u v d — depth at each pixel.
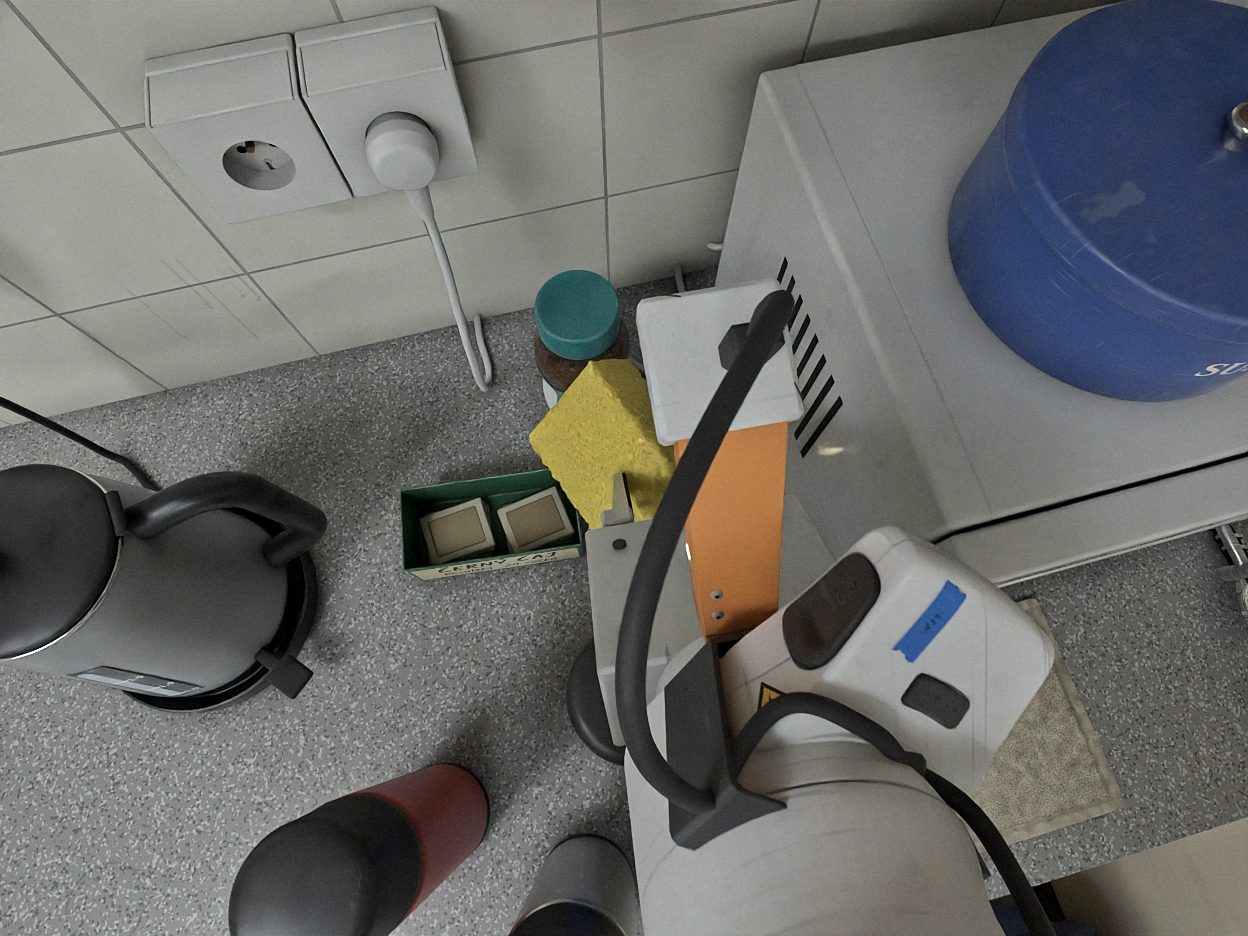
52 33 0.357
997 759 0.570
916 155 0.436
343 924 0.306
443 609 0.612
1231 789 0.566
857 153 0.436
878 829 0.153
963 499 0.364
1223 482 0.369
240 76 0.376
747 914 0.146
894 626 0.169
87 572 0.401
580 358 0.532
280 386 0.680
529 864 0.548
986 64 0.460
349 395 0.677
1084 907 1.188
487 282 0.651
